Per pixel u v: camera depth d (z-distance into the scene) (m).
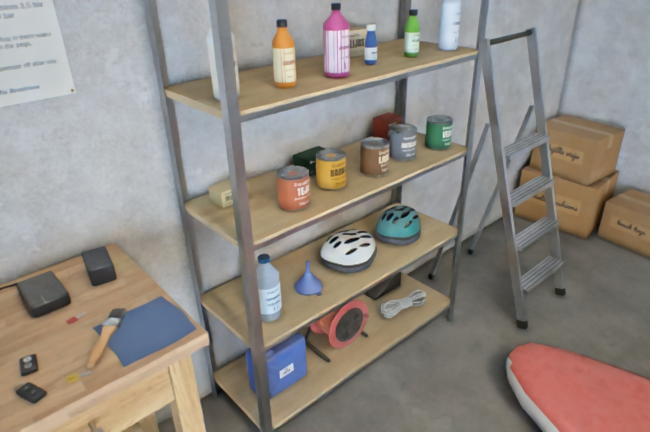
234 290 2.095
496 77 3.015
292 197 1.761
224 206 1.824
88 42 1.495
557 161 3.390
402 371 2.407
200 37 1.718
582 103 3.577
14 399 1.156
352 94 2.279
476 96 2.161
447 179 3.037
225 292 2.084
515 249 2.516
